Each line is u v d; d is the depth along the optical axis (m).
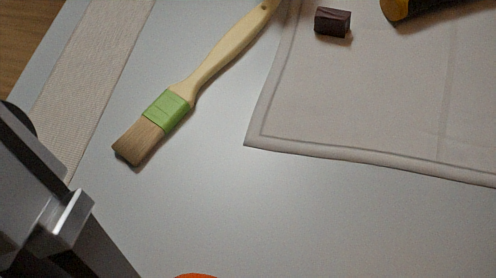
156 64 0.503
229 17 0.523
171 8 0.538
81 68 0.510
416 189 0.411
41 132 0.476
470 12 0.496
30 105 0.495
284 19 0.514
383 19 0.501
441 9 0.501
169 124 0.454
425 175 0.417
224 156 0.445
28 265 0.274
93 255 0.252
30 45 0.718
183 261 0.402
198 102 0.475
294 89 0.470
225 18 0.523
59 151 0.464
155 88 0.488
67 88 0.499
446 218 0.397
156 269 0.401
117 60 0.510
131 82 0.495
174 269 0.400
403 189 0.413
